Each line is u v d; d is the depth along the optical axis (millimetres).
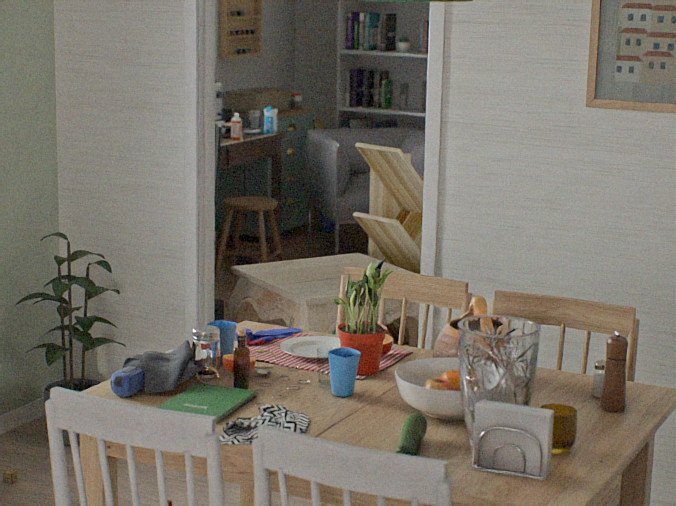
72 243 5116
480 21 4222
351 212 7587
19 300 4975
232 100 8182
